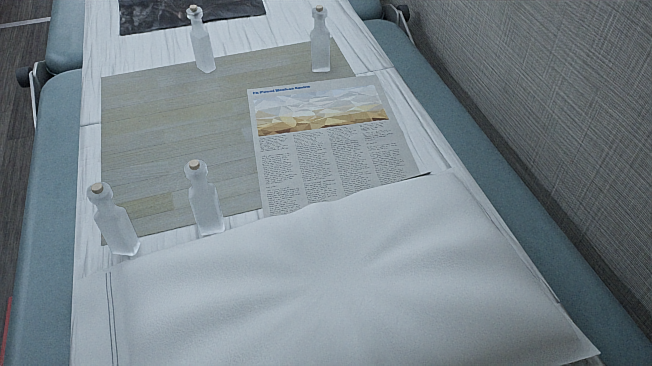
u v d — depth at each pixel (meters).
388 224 0.521
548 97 0.685
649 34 0.513
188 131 0.735
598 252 0.658
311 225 0.530
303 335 0.437
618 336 0.516
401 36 0.917
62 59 0.885
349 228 0.524
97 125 0.749
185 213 0.628
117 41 0.909
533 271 0.566
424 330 0.444
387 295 0.463
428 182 0.581
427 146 0.709
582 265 0.576
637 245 0.591
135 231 0.610
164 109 0.771
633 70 0.541
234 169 0.680
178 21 0.940
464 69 0.884
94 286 0.543
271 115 0.757
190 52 0.881
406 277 0.477
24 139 1.948
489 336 0.452
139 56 0.875
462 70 0.892
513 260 0.511
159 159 0.695
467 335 0.448
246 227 0.540
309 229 0.527
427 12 0.971
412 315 0.450
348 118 0.750
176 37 0.917
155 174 0.676
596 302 0.542
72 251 0.596
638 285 0.604
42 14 2.618
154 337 0.448
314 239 0.519
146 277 0.504
